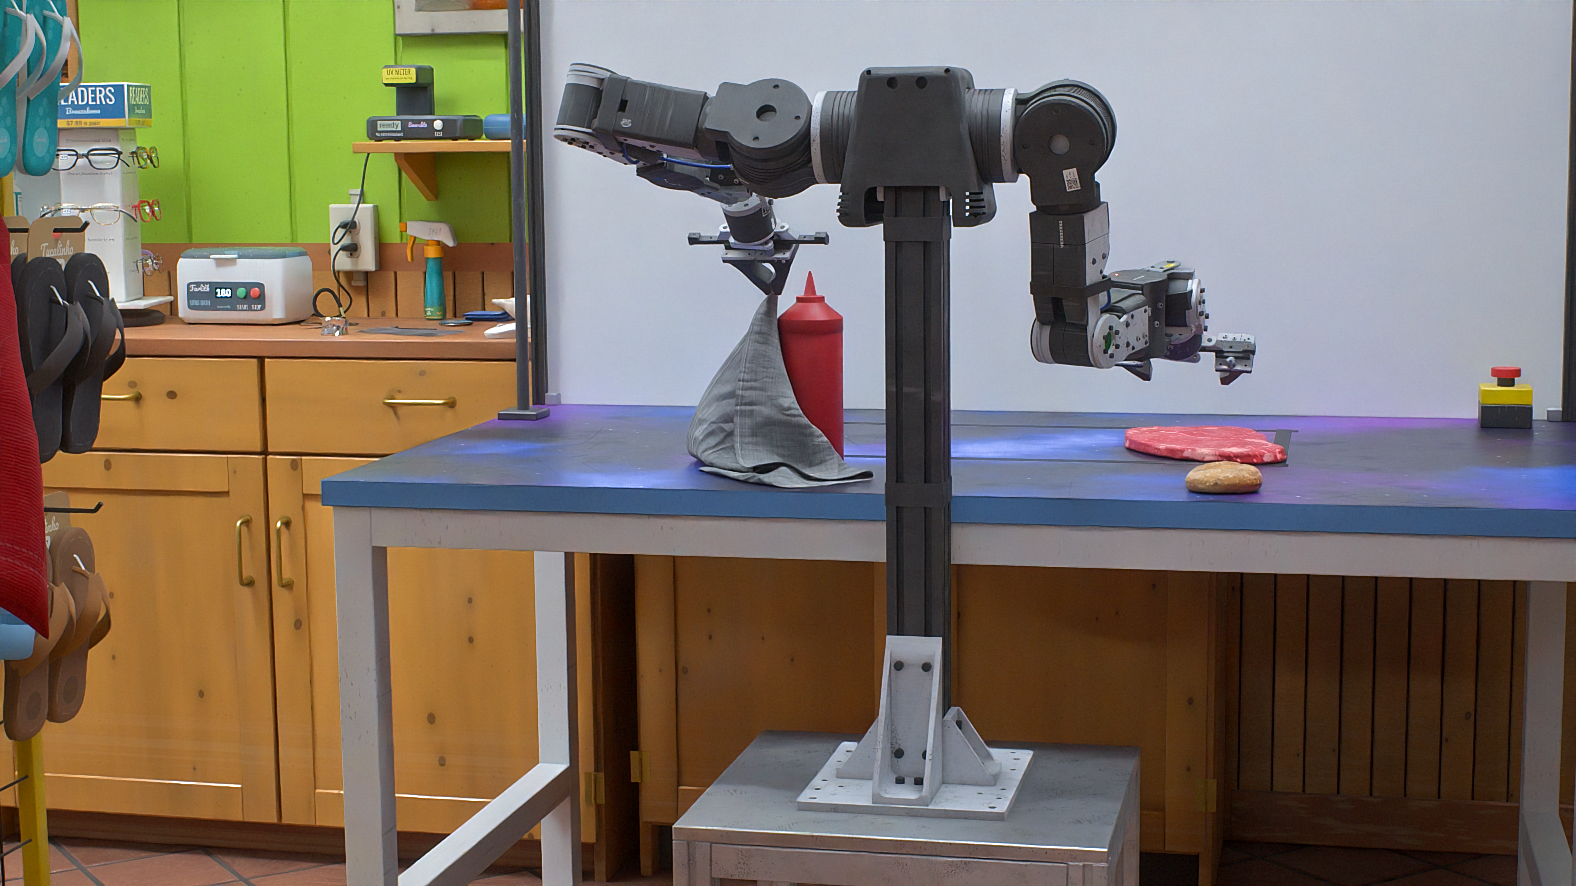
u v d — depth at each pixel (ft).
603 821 12.388
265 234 13.861
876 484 9.137
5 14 8.348
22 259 8.685
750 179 8.359
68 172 13.210
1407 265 10.920
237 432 12.499
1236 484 8.766
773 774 8.696
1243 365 9.170
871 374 11.549
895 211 8.227
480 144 12.894
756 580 12.139
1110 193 11.180
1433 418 10.969
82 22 13.950
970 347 11.423
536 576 11.864
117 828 13.229
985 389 11.433
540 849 12.667
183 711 12.803
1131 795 8.727
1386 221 10.916
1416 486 8.933
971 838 7.886
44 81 8.544
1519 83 10.707
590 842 12.354
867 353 11.540
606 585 12.334
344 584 9.477
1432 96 10.799
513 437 10.652
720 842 8.044
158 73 13.883
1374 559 8.563
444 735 12.475
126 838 13.224
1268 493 8.806
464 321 13.101
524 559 12.247
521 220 11.224
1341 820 12.852
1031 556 8.842
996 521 8.821
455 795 12.506
